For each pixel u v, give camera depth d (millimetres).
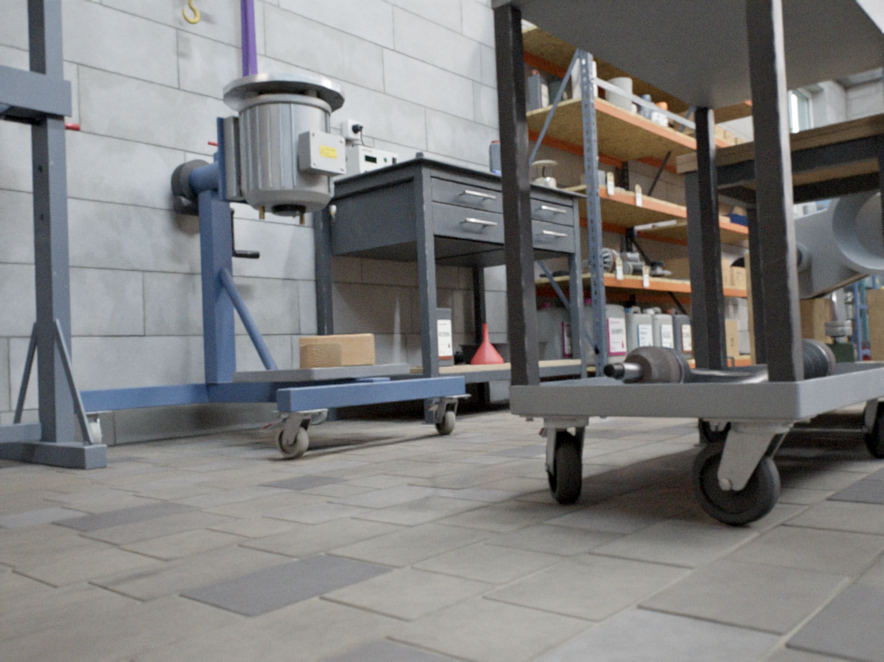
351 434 2308
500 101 1092
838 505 1011
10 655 600
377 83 3246
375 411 3127
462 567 792
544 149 4164
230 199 2220
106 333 2325
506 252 1086
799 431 1863
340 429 2515
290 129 2092
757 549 812
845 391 964
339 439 2172
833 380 929
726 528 913
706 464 944
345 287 3045
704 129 1592
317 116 2143
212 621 658
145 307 2423
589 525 956
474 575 762
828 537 847
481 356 2869
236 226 2688
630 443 1773
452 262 3289
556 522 981
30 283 2173
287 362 2817
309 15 2990
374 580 757
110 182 2362
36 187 1961
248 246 2720
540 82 3829
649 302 4972
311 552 881
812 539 842
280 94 2081
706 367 1584
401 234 2673
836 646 542
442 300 3473
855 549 793
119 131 2393
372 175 2712
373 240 2763
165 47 2526
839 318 6661
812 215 2115
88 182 2312
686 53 1296
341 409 2995
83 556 912
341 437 2227
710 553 799
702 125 1594
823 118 8305
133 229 2408
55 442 1892
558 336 3724
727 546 824
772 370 851
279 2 2886
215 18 2675
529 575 758
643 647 557
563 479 1061
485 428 2318
